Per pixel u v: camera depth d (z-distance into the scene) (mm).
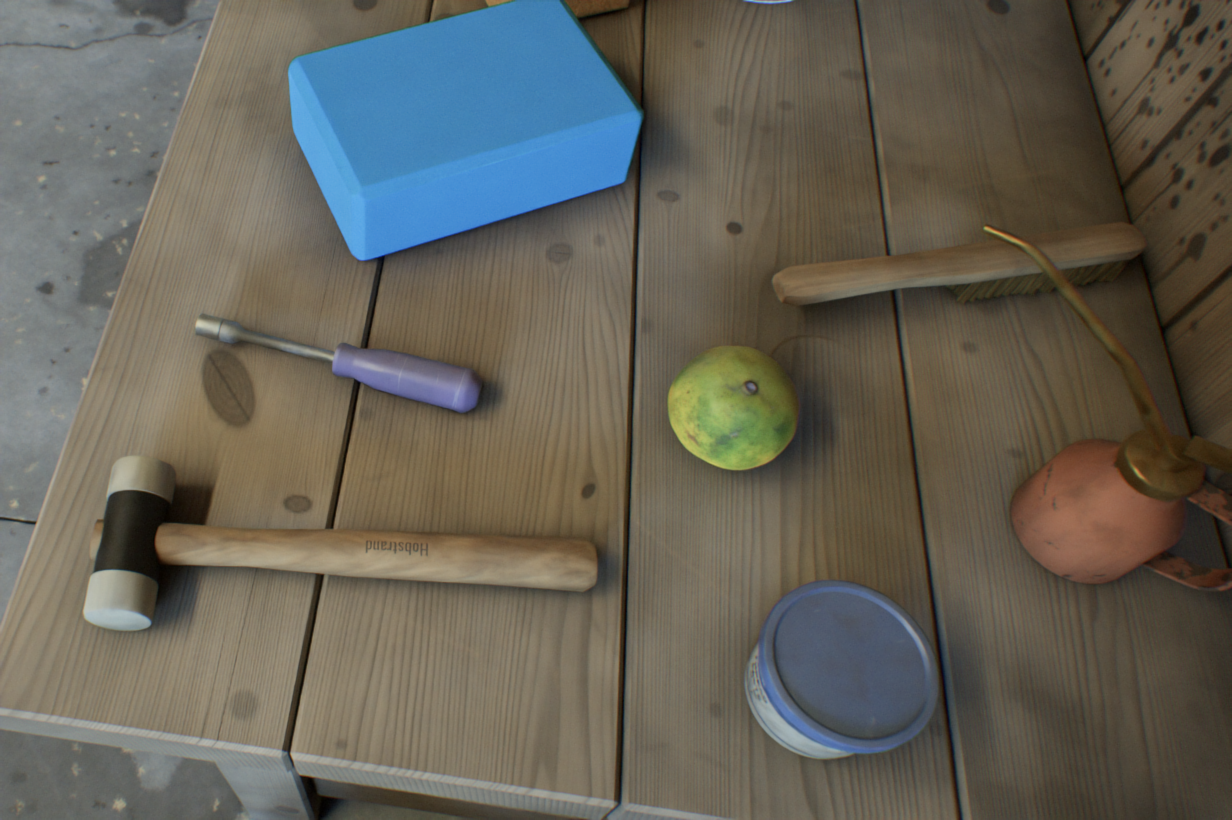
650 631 625
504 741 591
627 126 745
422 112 740
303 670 615
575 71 763
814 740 552
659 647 620
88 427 694
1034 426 700
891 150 829
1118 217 795
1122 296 756
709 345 731
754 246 778
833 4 920
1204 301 711
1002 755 589
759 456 645
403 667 612
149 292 752
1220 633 626
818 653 557
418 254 771
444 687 606
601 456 685
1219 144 718
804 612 568
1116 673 613
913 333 738
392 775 587
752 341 733
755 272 765
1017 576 644
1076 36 904
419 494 670
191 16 2187
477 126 733
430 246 775
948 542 656
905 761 587
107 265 1846
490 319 742
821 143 833
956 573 645
